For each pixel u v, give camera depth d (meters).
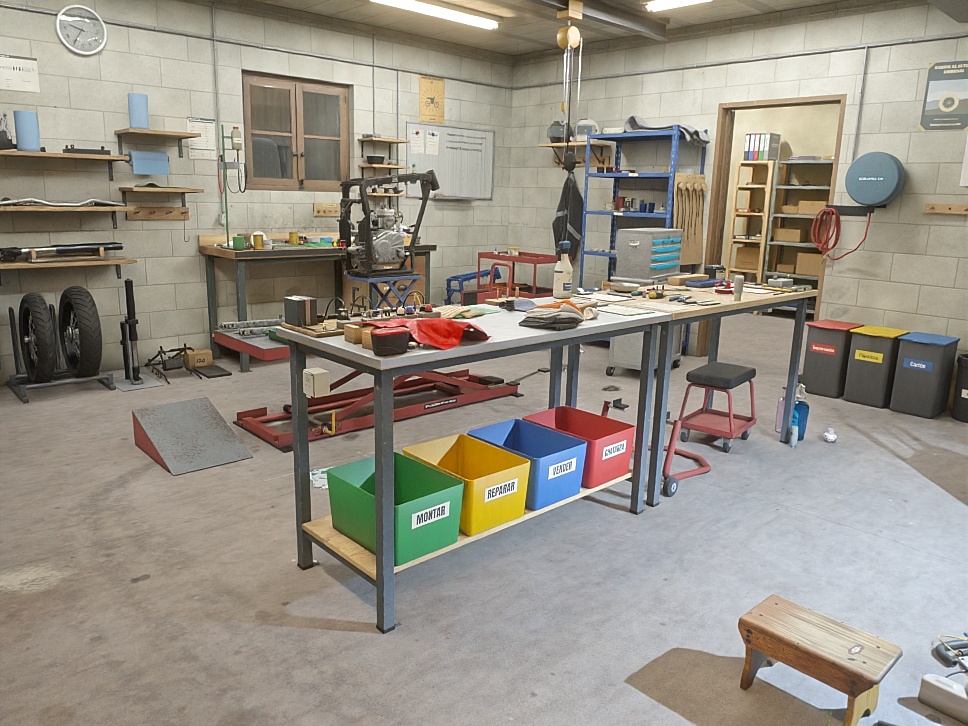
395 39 6.219
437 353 2.023
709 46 5.644
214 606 2.250
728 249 8.697
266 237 5.724
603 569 2.548
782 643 1.822
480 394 4.561
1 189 4.467
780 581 2.493
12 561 2.476
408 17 5.724
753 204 8.796
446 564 2.554
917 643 2.148
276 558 2.560
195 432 3.575
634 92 6.208
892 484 3.396
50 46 4.502
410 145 6.514
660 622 2.233
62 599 2.258
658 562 2.607
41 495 3.017
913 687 1.947
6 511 2.856
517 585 2.427
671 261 5.398
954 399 4.490
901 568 2.600
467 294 4.732
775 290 3.663
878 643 1.802
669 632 2.181
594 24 5.786
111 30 4.721
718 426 3.900
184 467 3.327
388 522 2.067
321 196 6.013
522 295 6.130
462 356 2.158
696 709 1.848
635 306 2.986
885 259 4.913
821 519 2.997
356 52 5.986
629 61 6.202
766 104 5.374
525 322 2.455
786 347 6.632
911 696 1.911
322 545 2.366
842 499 3.208
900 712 1.848
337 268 6.166
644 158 6.226
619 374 5.423
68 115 4.643
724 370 3.852
